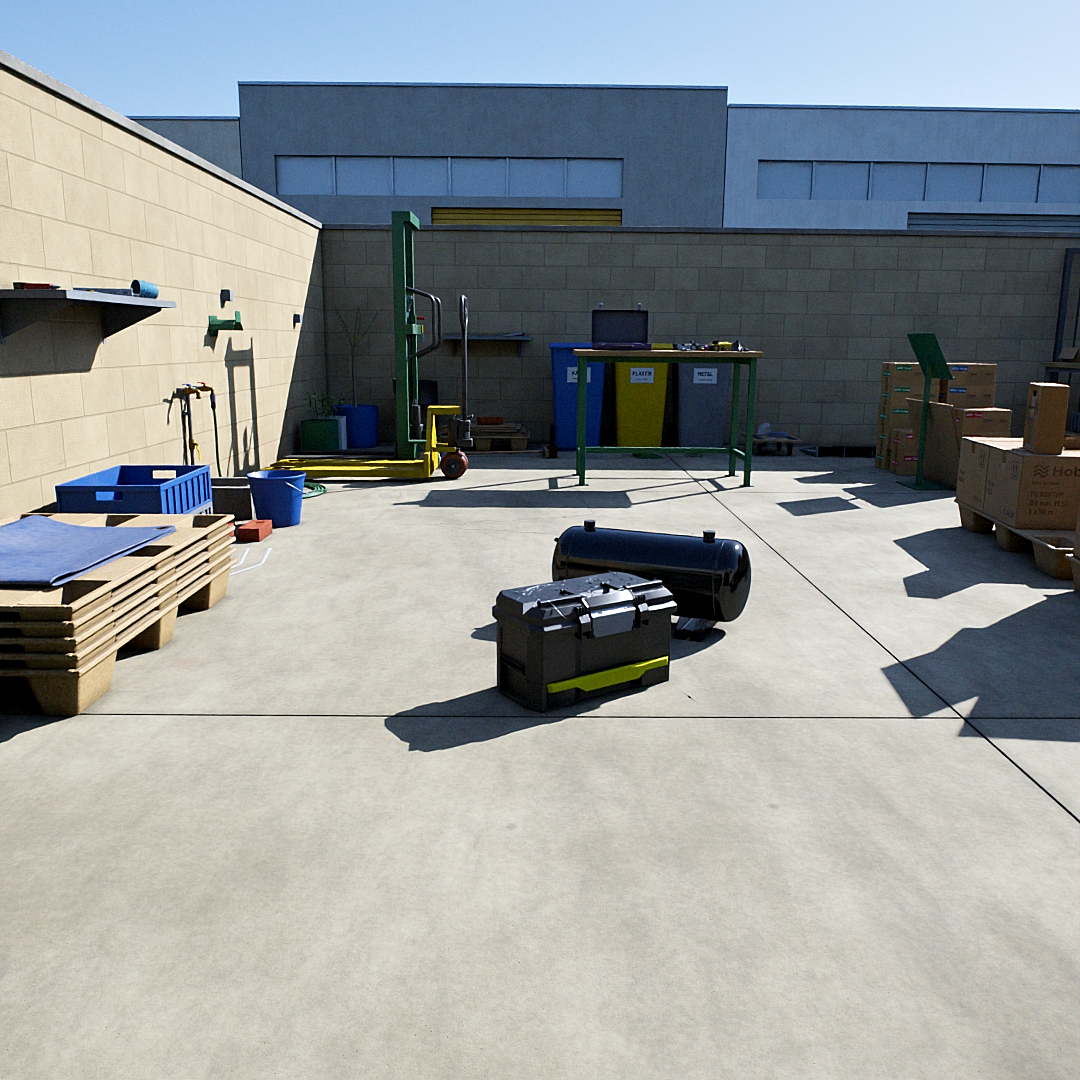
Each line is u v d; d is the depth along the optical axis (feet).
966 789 6.409
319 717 7.555
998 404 27.975
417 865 5.431
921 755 6.939
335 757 6.832
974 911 5.021
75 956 4.591
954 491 19.549
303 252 24.830
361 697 7.988
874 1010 4.267
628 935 4.803
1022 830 5.867
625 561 9.841
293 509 15.234
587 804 6.168
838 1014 4.240
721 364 25.512
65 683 7.386
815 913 4.998
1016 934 4.824
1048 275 27.172
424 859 5.495
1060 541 12.782
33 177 11.522
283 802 6.157
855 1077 3.872
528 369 27.639
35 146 11.559
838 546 14.119
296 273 24.132
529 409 27.894
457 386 27.729
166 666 8.699
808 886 5.249
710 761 6.818
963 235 26.850
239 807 6.085
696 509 17.166
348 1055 3.973
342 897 5.110
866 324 27.436
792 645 9.460
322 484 19.782
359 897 5.112
